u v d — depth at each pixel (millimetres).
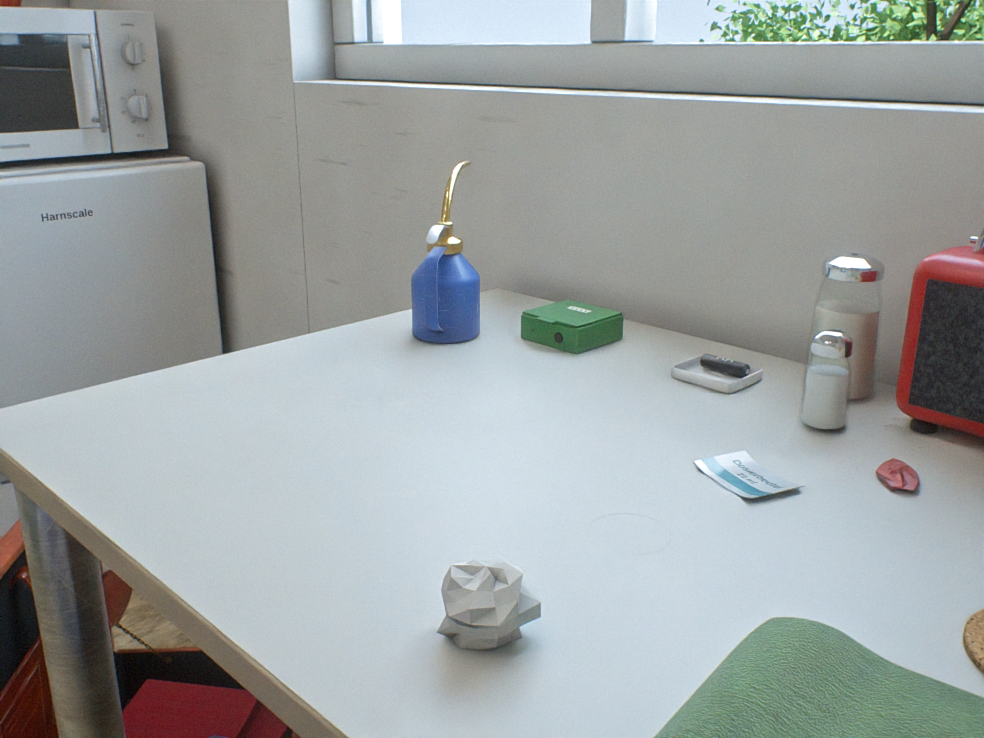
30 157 1659
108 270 1705
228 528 642
